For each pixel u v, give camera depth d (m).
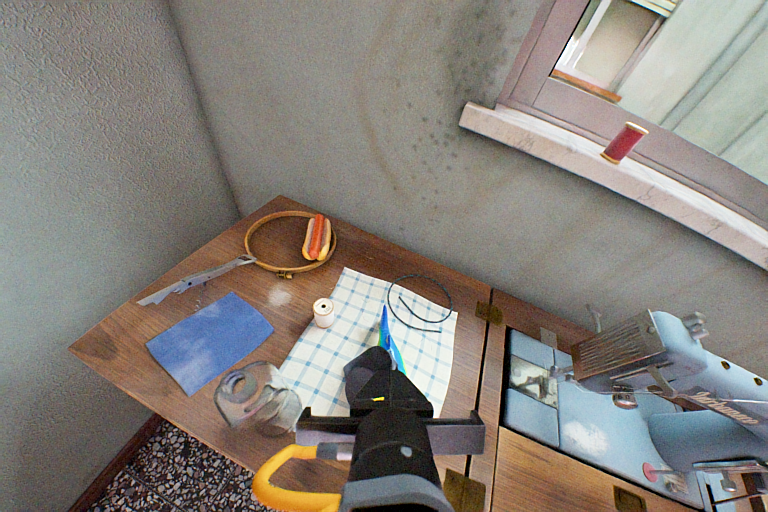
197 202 0.610
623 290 0.443
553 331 0.456
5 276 0.329
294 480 0.246
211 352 0.307
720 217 0.282
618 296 0.456
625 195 0.312
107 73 0.347
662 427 0.342
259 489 0.102
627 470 0.312
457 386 0.349
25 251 0.342
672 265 0.373
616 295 0.456
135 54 0.368
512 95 0.374
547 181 0.366
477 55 0.292
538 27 0.302
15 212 0.315
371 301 0.412
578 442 0.325
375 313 0.398
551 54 0.321
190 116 0.502
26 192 0.318
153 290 0.341
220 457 0.774
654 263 0.383
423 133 0.387
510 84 0.360
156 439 0.761
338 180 0.523
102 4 0.301
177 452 0.754
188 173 0.555
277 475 0.246
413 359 0.361
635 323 0.239
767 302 0.340
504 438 0.316
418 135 0.393
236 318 0.341
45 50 0.273
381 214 0.546
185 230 0.611
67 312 0.432
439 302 0.442
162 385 0.272
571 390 0.375
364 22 0.309
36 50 0.265
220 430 0.259
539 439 0.321
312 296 0.394
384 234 0.588
